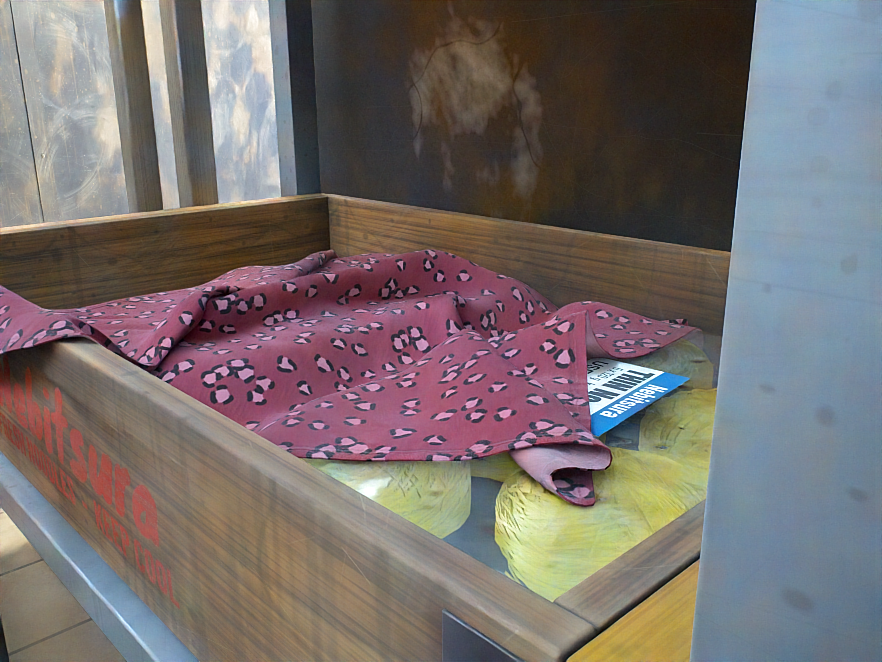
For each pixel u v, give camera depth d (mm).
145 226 650
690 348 456
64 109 1362
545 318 508
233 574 241
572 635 147
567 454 291
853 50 81
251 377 382
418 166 746
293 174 784
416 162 747
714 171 532
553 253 577
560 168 626
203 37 786
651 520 272
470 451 298
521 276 605
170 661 290
